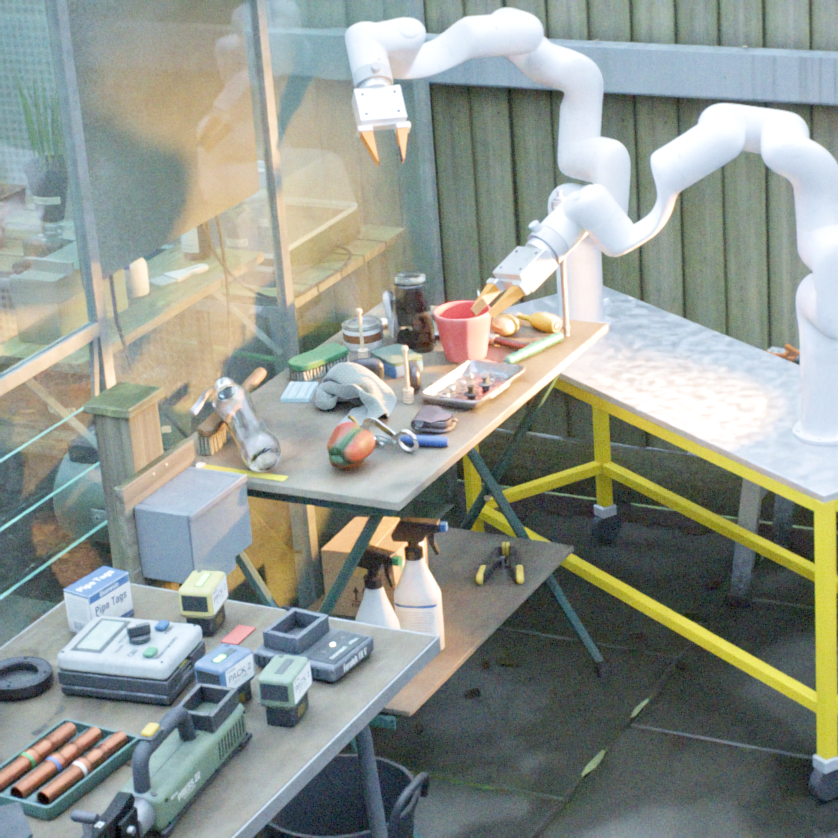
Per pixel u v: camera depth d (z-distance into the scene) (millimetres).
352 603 4677
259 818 3091
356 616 4413
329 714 3312
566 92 4914
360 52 4722
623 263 5565
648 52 5261
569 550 4894
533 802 4575
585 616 5271
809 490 4285
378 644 3493
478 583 4770
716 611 5251
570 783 4628
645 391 4770
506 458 4949
